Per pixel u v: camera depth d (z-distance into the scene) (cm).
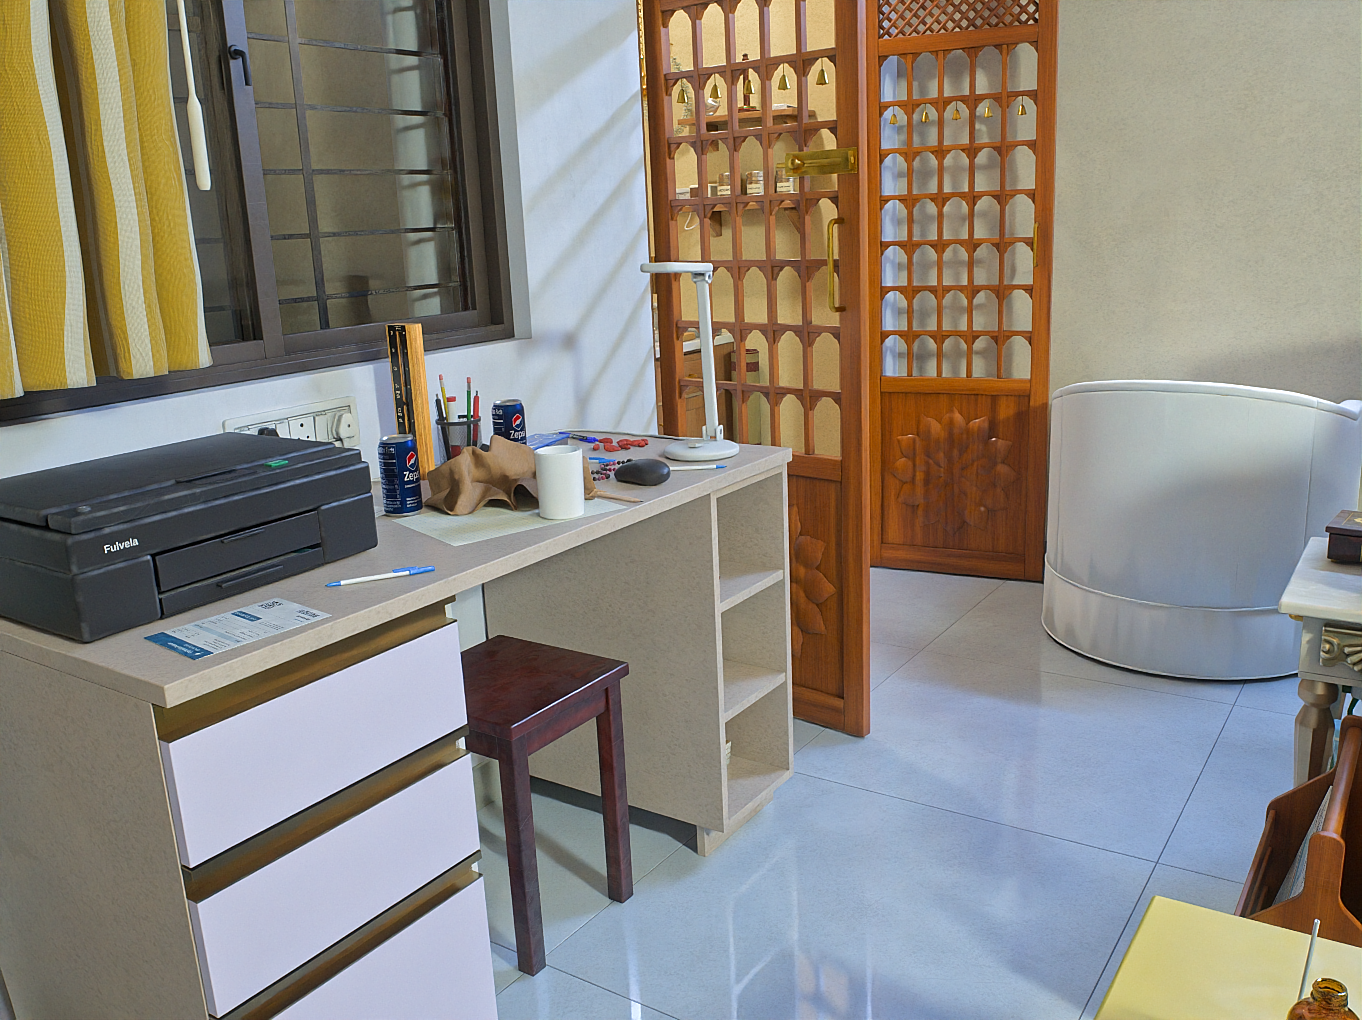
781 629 227.7
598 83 251.3
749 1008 177.1
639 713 219.9
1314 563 197.5
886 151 358.3
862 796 240.4
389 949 146.5
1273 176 320.8
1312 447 274.1
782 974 184.8
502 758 178.4
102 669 121.7
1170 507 281.1
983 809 232.7
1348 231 313.6
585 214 252.3
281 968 132.5
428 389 219.5
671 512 204.6
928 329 388.6
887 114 371.4
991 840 221.1
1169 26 326.6
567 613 224.4
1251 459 272.6
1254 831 219.2
